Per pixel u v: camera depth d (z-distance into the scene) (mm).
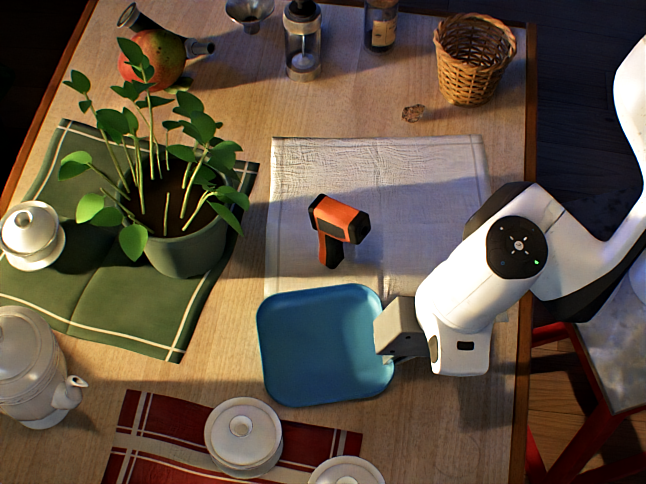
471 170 1403
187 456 1149
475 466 1157
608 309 1402
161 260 1234
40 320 1060
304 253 1314
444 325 996
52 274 1282
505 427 1186
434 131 1441
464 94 1433
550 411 2002
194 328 1246
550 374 2049
